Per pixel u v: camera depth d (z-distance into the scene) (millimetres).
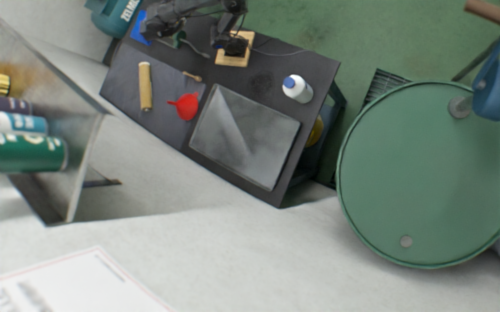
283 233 732
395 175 761
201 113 970
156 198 565
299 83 834
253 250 566
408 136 782
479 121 772
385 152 777
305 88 866
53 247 252
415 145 774
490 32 1852
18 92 377
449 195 734
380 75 1843
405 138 781
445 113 787
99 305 220
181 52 1072
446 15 1906
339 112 1817
